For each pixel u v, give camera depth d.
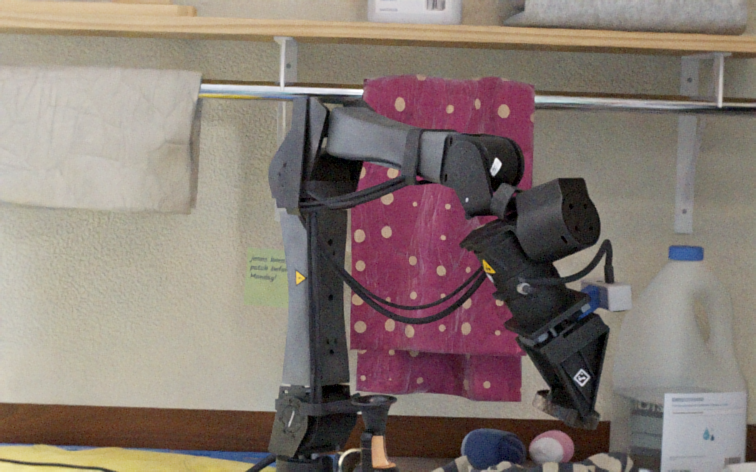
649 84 2.562
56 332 2.574
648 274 2.580
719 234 2.577
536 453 2.501
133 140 2.331
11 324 2.572
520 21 2.388
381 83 2.334
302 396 2.127
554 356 1.919
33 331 2.573
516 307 1.948
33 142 2.323
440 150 1.976
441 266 2.330
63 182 2.330
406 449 2.588
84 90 2.322
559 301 1.943
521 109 2.329
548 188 1.889
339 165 2.136
